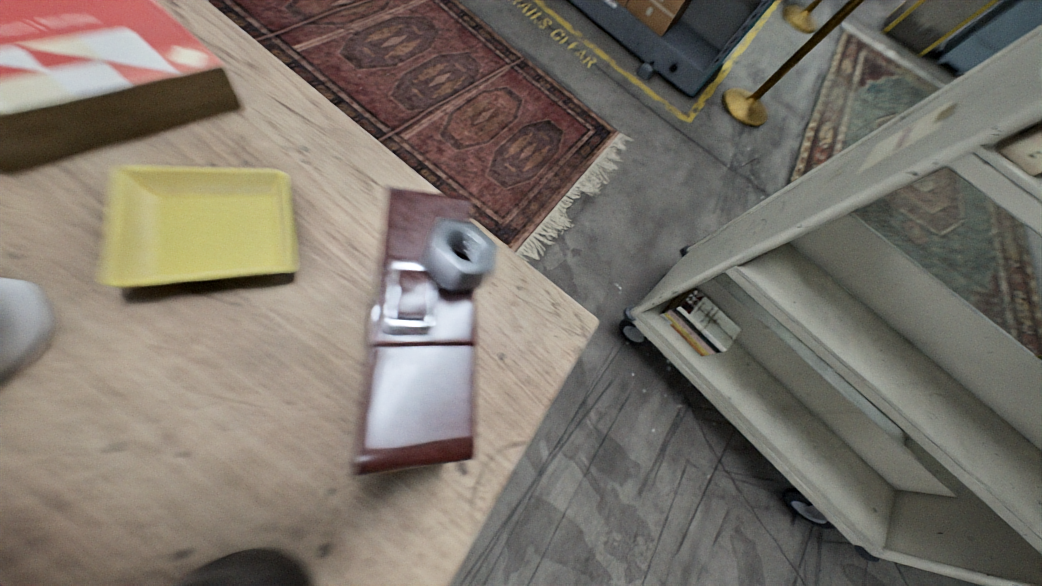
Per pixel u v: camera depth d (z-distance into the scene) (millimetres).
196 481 198
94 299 218
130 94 243
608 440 1108
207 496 196
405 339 146
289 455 211
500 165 1462
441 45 1655
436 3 1764
